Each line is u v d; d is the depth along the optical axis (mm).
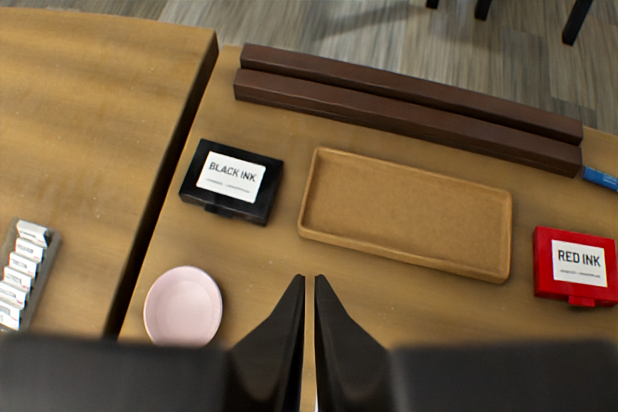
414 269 390
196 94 482
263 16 1766
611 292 365
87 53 489
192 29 499
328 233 387
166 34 497
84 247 397
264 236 402
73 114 455
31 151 438
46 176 426
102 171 428
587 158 434
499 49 1708
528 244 398
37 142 442
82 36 500
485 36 1734
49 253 395
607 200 416
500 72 1662
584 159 434
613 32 1778
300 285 133
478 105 425
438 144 439
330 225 401
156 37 496
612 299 363
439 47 1705
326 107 438
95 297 379
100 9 1805
